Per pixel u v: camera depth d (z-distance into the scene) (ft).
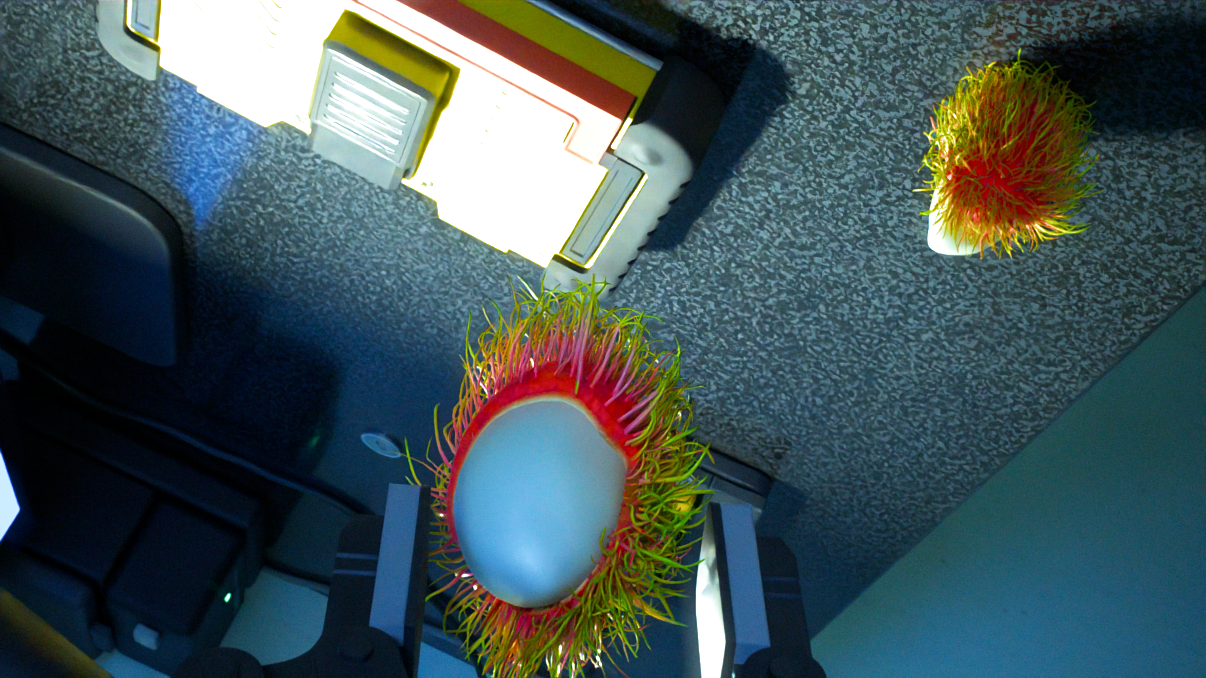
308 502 3.849
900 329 2.315
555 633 0.947
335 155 2.280
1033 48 1.780
